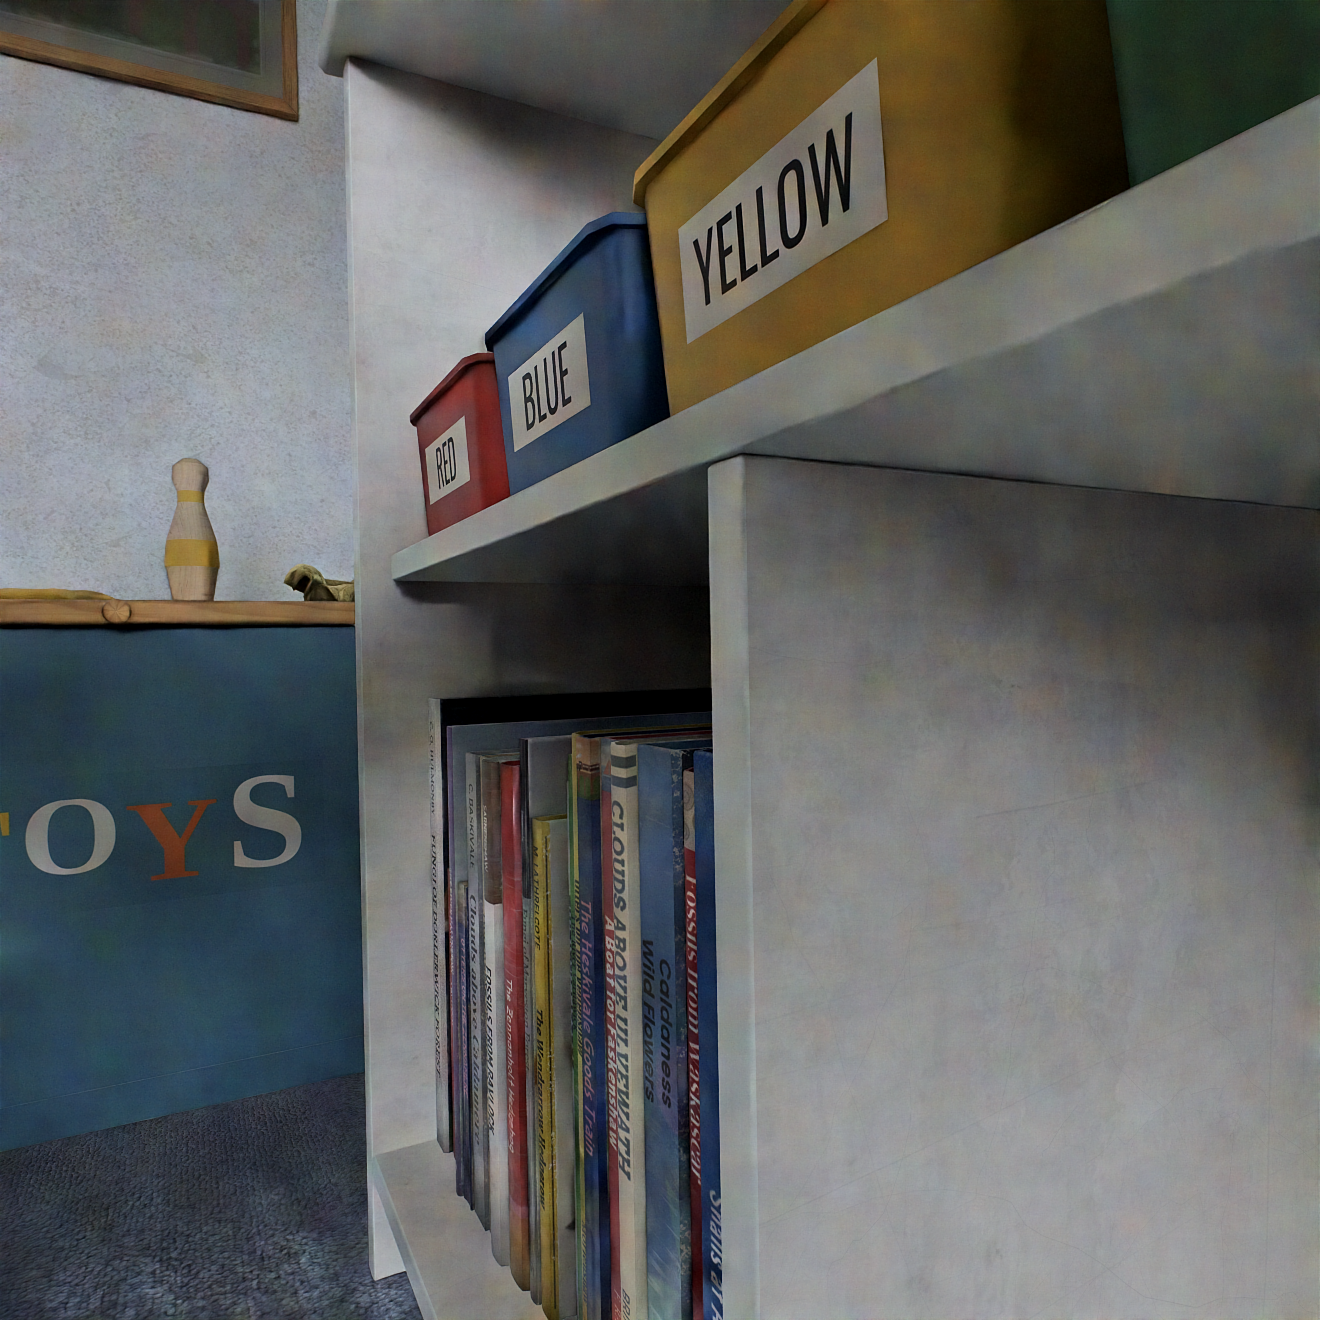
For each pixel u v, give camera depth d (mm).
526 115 674
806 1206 245
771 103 233
